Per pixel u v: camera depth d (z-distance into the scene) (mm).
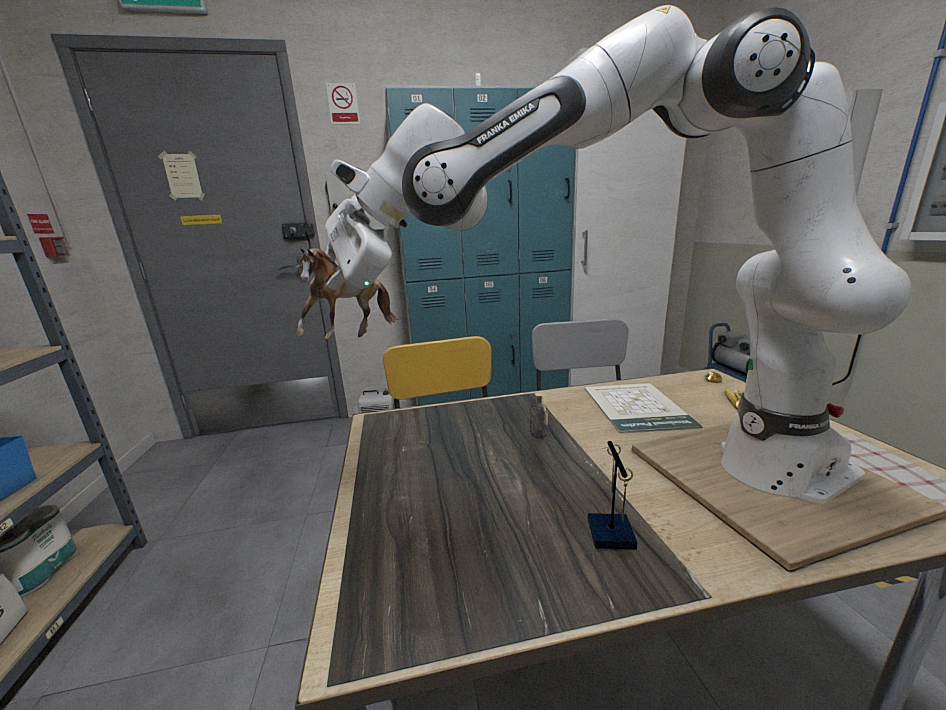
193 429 2554
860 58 1740
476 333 2178
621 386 1144
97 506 1941
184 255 2239
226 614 1349
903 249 1664
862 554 565
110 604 1413
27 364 1246
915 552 564
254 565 1542
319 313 2472
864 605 1264
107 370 2193
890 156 1673
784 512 627
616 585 535
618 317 2327
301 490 1972
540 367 1623
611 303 2291
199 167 2127
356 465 842
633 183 2100
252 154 2153
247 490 1995
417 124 573
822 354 621
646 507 676
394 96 1766
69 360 1400
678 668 1117
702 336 2813
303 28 2028
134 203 2123
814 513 622
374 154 2259
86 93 1945
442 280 2056
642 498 698
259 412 2591
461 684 1106
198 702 1101
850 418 1931
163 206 2151
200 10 1903
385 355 1372
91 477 2008
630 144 2036
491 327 2183
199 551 1627
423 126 572
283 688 1121
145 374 2391
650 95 526
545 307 2207
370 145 2242
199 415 2526
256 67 2042
